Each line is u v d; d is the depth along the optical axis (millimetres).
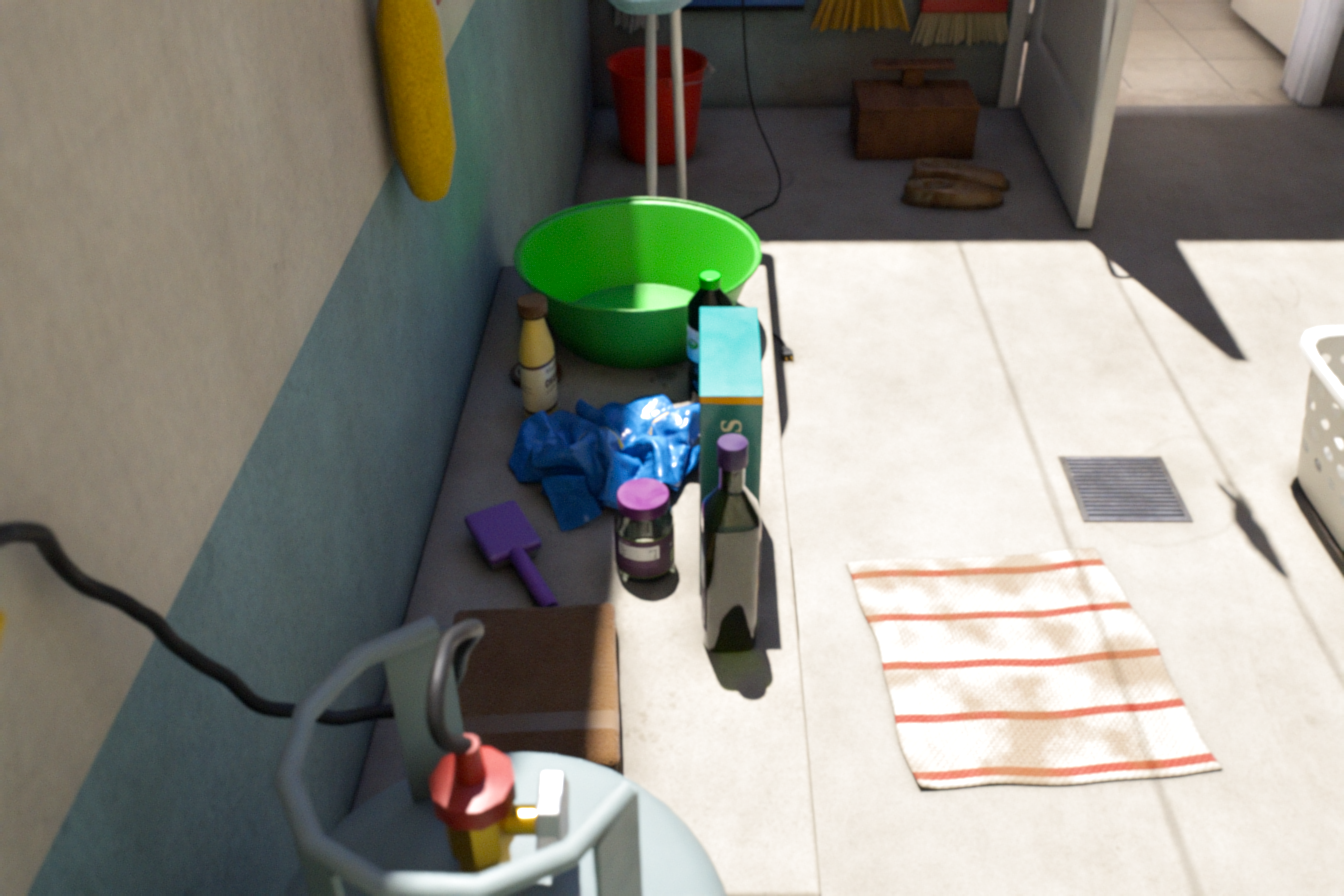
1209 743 1871
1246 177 3529
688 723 1324
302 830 627
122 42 751
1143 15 4745
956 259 3144
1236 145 3717
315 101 1127
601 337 1840
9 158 629
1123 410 2590
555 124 2982
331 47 1176
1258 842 1728
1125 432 2526
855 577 2172
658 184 3534
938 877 1688
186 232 845
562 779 712
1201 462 2441
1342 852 1713
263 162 994
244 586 954
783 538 1569
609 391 1847
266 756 1003
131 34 763
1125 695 1945
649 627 1443
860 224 3312
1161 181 3514
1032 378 2693
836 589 2155
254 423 974
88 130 710
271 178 1012
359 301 1273
